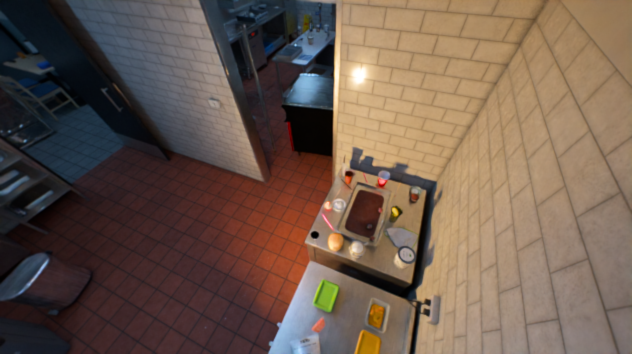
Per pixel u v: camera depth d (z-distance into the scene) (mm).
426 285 1363
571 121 608
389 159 1965
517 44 1102
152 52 2133
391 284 1596
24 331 1850
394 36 1277
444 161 1761
